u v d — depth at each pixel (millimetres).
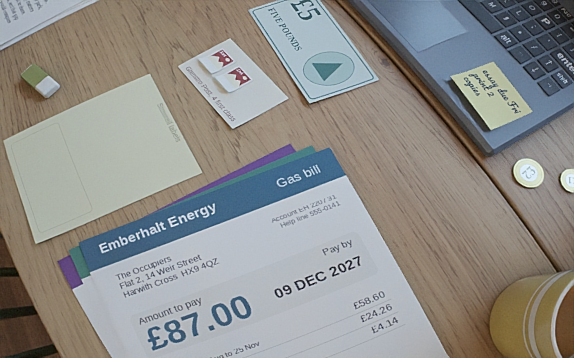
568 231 339
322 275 326
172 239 335
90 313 318
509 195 349
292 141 364
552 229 339
